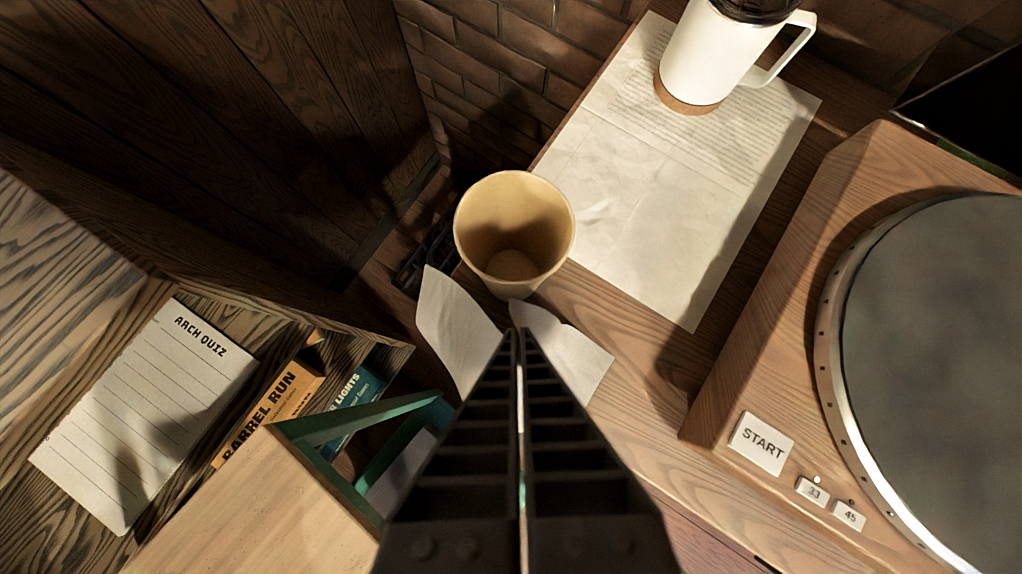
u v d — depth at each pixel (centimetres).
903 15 37.0
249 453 32.8
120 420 54.3
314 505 31.9
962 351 26.1
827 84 43.1
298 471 32.5
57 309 26.5
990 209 28.4
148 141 55.1
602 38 57.9
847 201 30.9
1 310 26.4
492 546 7.8
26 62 41.2
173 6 49.1
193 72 55.1
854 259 27.8
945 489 24.1
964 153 36.3
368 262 131.5
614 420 34.8
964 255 27.6
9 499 52.7
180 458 53.3
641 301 37.3
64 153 47.9
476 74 83.1
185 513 31.7
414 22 81.0
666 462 34.1
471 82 87.0
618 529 7.9
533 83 75.1
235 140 66.4
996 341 26.3
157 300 28.7
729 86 38.0
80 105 46.8
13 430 25.0
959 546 23.4
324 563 31.0
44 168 36.2
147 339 56.8
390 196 121.3
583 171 40.3
